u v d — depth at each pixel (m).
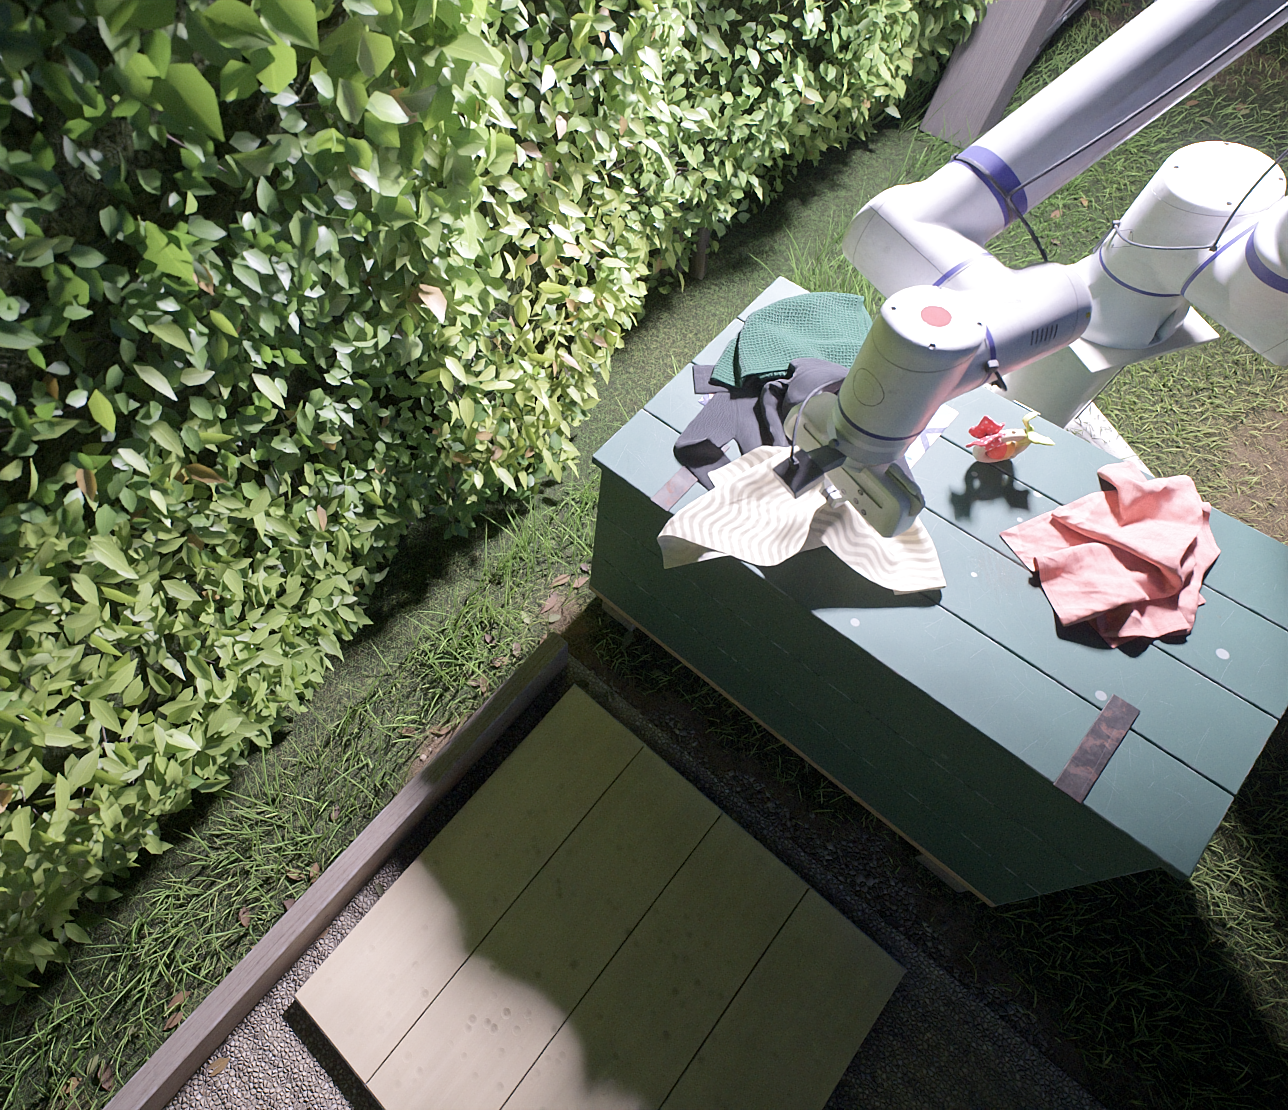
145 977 1.531
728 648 1.505
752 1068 1.414
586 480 1.991
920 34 2.227
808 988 1.463
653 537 1.419
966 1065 1.436
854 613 1.213
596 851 1.570
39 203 0.739
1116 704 1.142
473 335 1.442
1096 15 2.723
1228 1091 1.423
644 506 1.368
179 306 0.884
